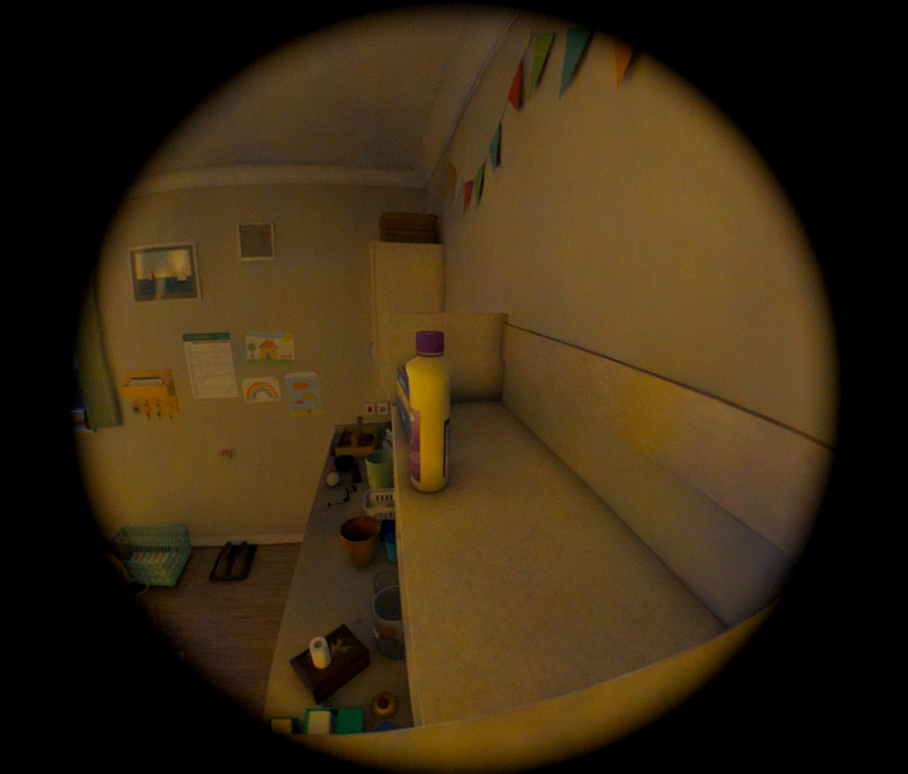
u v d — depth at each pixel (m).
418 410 0.406
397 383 0.698
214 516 2.341
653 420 0.326
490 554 0.340
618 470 0.402
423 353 0.409
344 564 1.236
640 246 0.348
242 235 1.854
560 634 0.253
